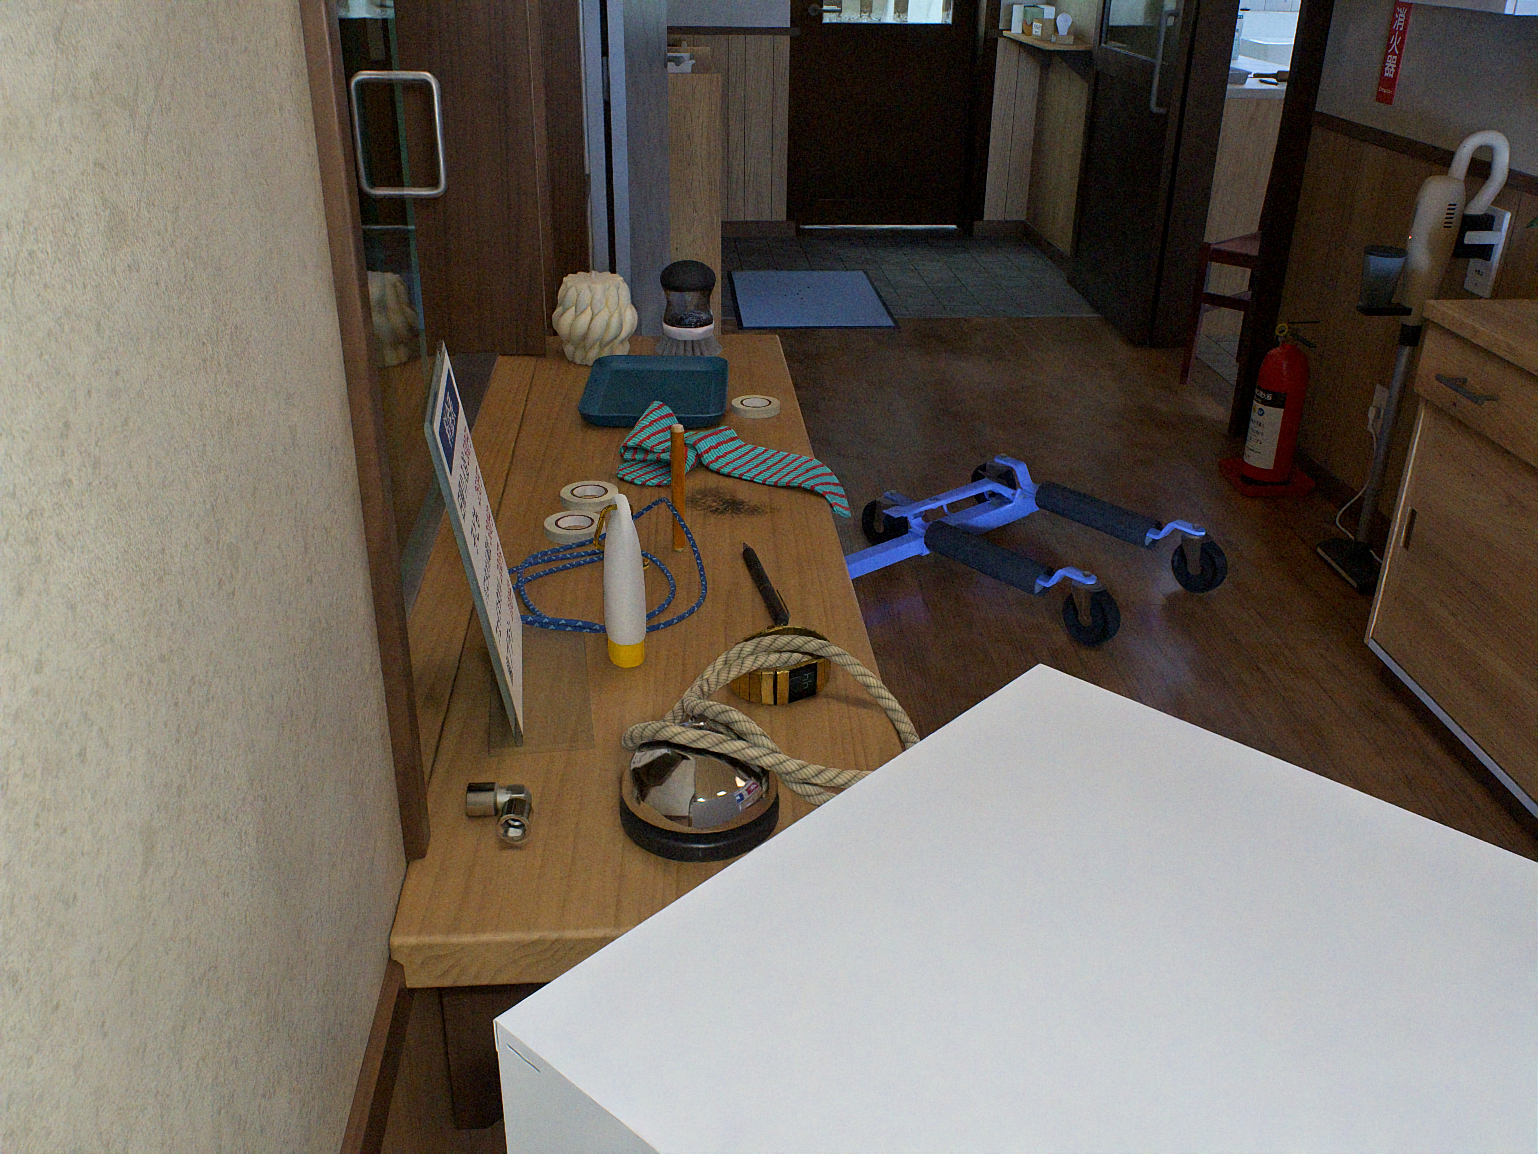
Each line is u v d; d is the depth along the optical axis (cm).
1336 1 350.1
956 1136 34.5
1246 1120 35.0
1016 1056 36.9
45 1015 29.2
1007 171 639.5
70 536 30.9
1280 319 385.4
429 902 66.4
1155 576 316.2
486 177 139.8
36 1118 28.7
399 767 66.9
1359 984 39.6
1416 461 252.3
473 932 64.5
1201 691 269.3
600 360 142.3
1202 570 304.8
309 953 50.5
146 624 35.3
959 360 468.3
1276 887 43.5
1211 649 284.9
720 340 154.6
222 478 41.6
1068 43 544.8
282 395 48.4
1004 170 639.2
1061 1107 35.3
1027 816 46.8
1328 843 45.6
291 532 49.2
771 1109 35.1
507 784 75.4
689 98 426.6
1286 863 44.6
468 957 64.7
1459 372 234.2
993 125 629.9
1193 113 450.9
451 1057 80.2
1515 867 44.6
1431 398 242.8
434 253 142.7
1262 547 331.8
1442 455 243.8
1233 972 40.0
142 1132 34.4
